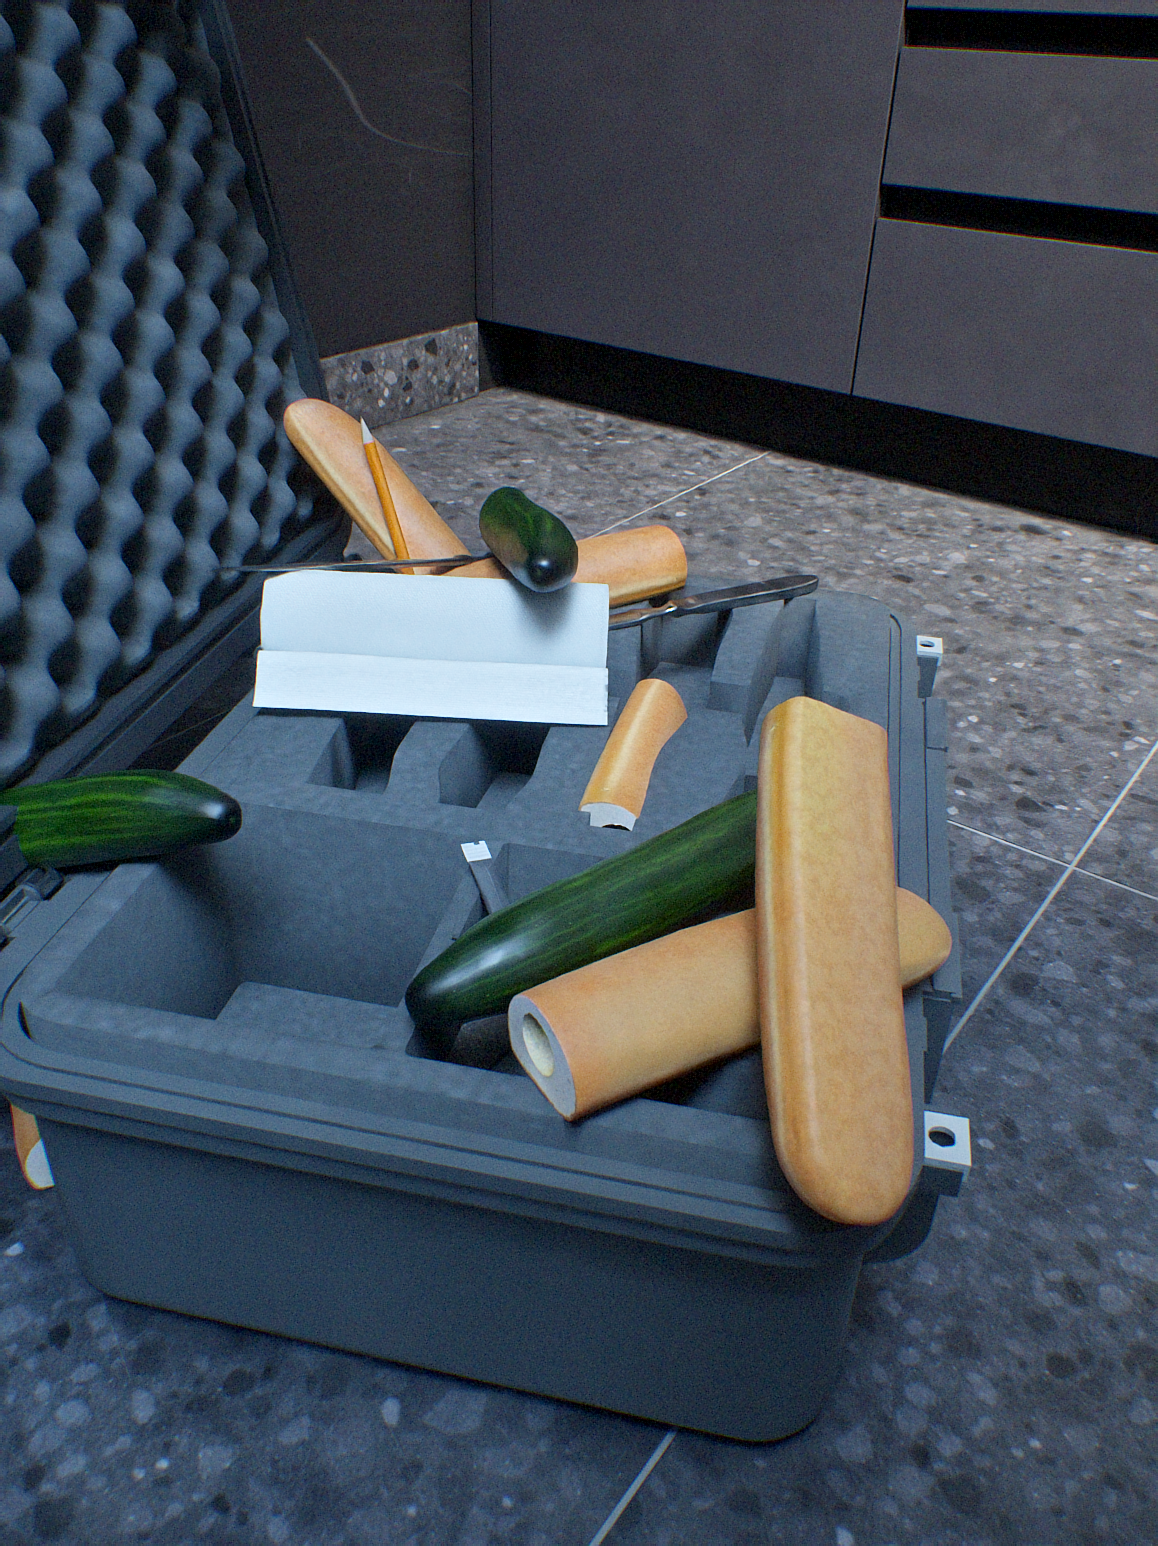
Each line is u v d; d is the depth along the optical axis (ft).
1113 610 3.961
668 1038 1.410
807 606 2.666
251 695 2.305
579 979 1.440
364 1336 1.678
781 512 4.628
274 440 2.615
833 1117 1.281
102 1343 1.746
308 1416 1.666
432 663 2.184
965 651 3.682
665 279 5.023
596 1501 1.583
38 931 1.722
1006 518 4.641
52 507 1.966
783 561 4.228
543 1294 1.548
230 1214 1.603
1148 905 2.665
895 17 4.125
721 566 4.176
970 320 4.379
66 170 2.027
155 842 1.742
